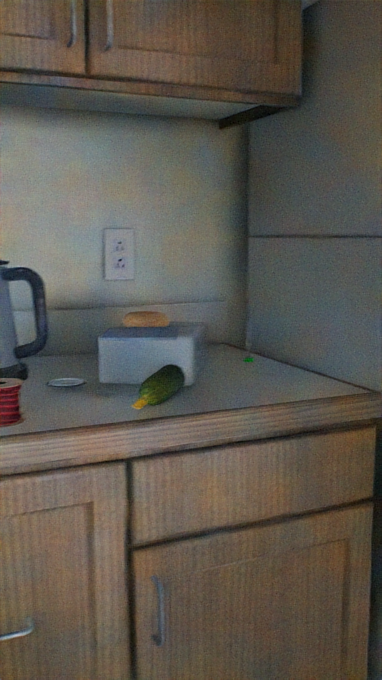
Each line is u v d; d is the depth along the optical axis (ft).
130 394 3.683
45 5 3.566
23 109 4.632
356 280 4.089
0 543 3.004
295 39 4.157
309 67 4.393
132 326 4.096
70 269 4.919
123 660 3.311
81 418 3.202
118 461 3.184
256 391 3.744
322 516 3.694
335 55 4.134
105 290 5.048
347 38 4.017
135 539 3.259
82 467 3.107
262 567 3.601
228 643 3.581
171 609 3.409
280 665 3.744
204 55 3.945
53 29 3.584
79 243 4.919
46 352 4.867
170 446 3.329
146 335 3.730
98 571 3.189
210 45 3.966
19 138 4.648
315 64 4.330
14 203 4.695
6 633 2.947
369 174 3.914
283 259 4.843
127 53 3.752
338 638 3.888
